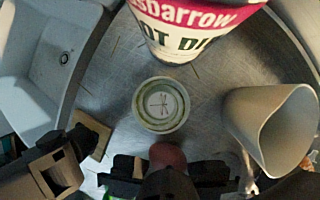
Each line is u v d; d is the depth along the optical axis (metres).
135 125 0.226
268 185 0.166
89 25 0.407
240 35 0.190
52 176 0.092
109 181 0.116
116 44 0.202
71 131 0.177
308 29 0.081
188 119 0.220
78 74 0.239
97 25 0.203
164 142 0.208
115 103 0.221
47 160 0.089
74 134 0.173
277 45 0.150
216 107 0.215
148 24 0.067
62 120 0.253
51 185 0.091
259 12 0.120
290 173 0.138
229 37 0.192
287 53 0.143
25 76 0.513
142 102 0.208
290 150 0.109
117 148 0.236
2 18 0.206
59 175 0.098
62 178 0.100
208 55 0.200
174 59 0.141
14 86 0.392
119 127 0.228
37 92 0.512
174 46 0.090
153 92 0.205
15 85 0.403
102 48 0.205
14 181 0.050
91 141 0.198
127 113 0.223
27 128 0.311
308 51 0.109
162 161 0.177
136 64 0.208
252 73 0.200
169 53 0.117
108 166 0.246
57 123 0.236
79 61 0.218
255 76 0.201
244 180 0.242
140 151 0.235
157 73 0.209
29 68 0.526
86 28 0.484
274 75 0.197
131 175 0.127
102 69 0.212
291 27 0.107
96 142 0.214
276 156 0.122
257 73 0.200
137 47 0.203
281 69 0.193
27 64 0.496
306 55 0.112
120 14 0.193
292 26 0.104
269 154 0.133
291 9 0.082
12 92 0.357
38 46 0.505
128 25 0.197
